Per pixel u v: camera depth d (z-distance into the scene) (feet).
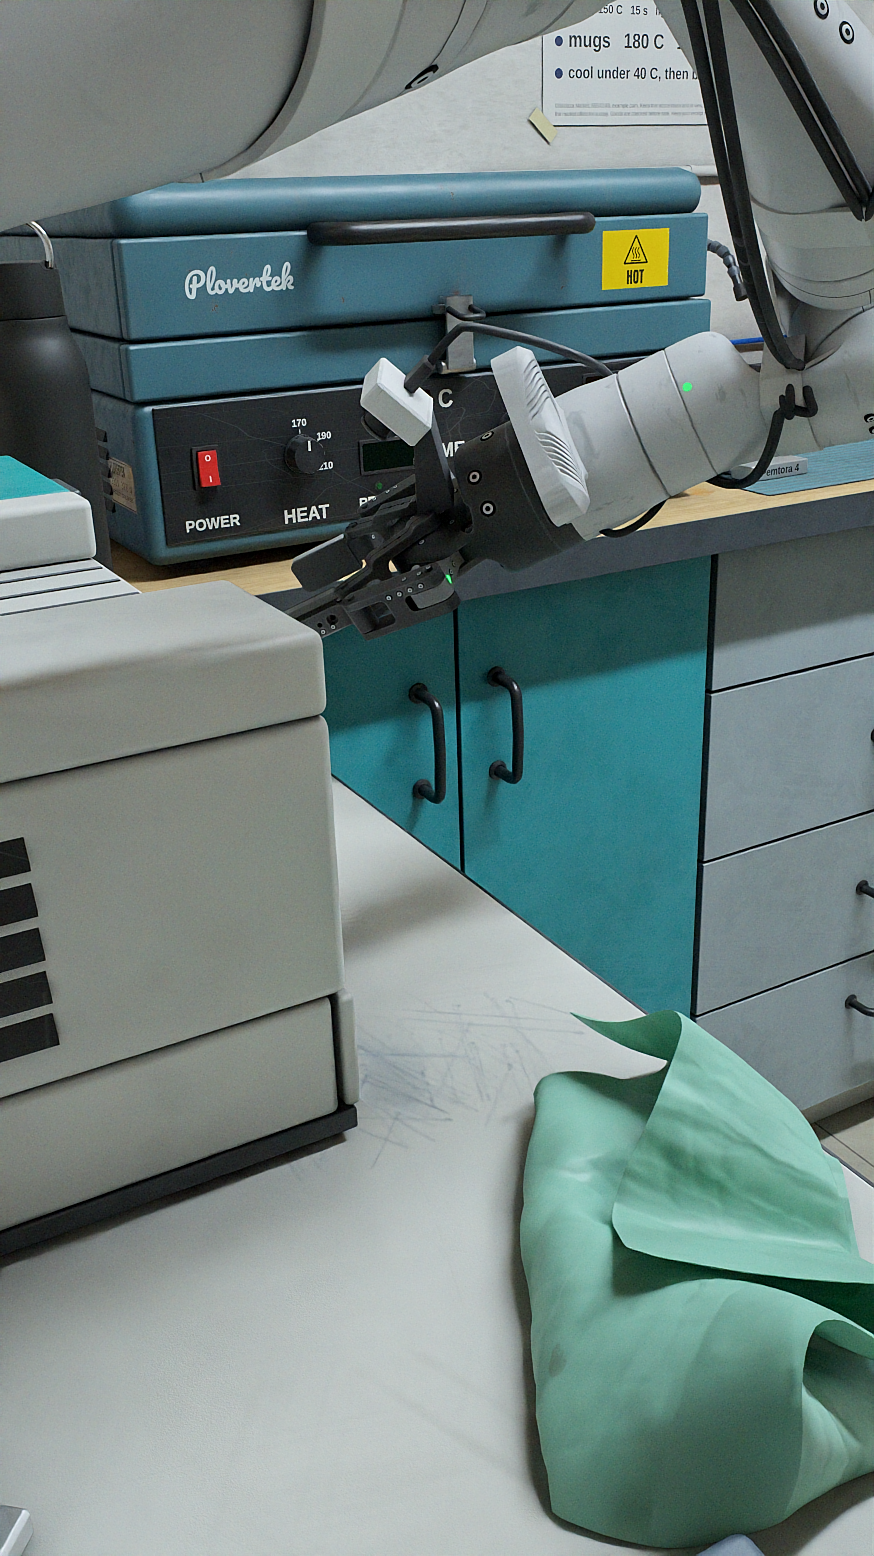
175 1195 1.432
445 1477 1.106
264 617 1.334
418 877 2.083
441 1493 1.092
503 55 5.697
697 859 5.056
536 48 5.757
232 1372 1.212
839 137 1.638
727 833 5.018
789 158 1.740
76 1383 1.206
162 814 1.266
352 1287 1.303
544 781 4.515
